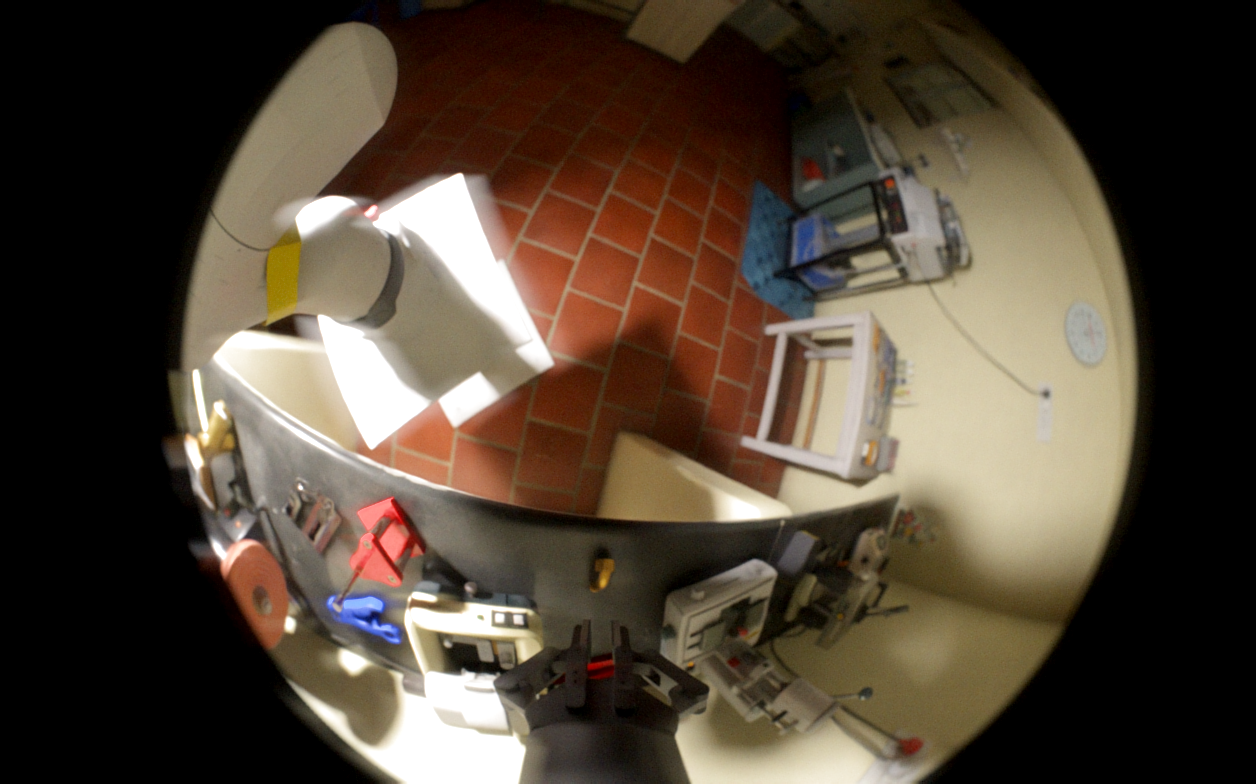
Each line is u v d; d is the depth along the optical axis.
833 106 1.237
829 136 1.347
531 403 0.978
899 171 0.791
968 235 0.733
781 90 1.888
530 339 0.385
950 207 0.642
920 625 0.381
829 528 0.545
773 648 0.441
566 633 0.261
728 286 1.393
